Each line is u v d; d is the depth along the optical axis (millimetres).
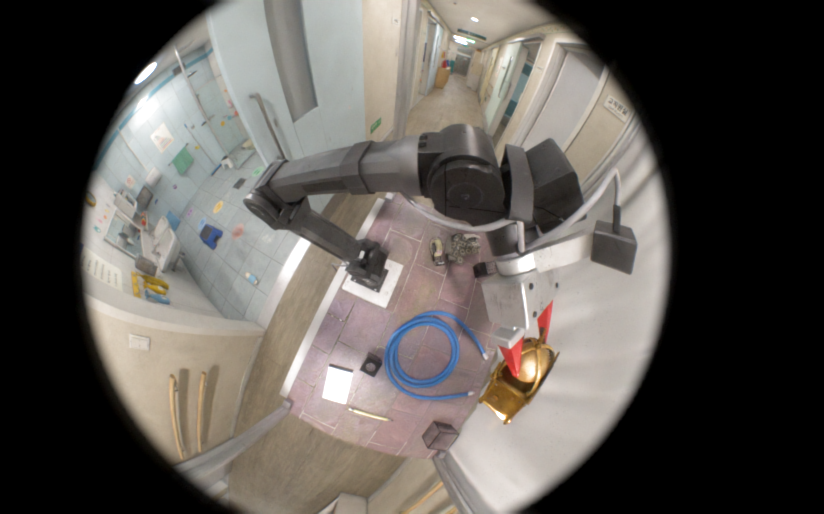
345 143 1179
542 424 109
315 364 447
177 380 280
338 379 427
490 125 2073
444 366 445
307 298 1257
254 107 400
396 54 1036
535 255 115
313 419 365
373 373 380
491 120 1981
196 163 1594
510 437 160
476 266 546
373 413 385
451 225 154
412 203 179
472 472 136
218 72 793
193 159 1461
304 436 782
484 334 479
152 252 639
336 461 680
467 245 585
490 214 113
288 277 1317
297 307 1227
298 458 647
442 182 105
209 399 483
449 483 131
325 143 962
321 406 389
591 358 98
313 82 569
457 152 91
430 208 665
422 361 455
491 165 85
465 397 394
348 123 1068
